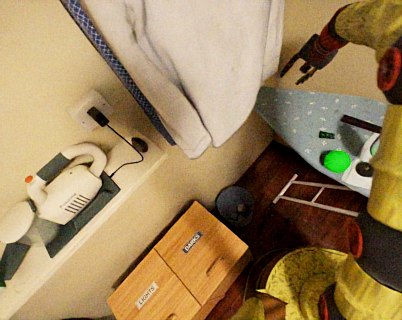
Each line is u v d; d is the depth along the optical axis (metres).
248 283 1.279
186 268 0.958
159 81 0.425
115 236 0.942
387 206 0.261
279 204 1.570
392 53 0.234
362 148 0.743
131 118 0.675
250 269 1.421
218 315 1.348
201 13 0.435
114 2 0.300
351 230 0.319
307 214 1.488
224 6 0.499
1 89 0.422
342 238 1.366
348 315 0.362
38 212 0.499
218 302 1.381
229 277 1.092
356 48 0.836
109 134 0.649
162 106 0.468
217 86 0.592
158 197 1.020
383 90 0.247
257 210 1.592
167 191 1.049
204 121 0.612
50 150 0.551
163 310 0.902
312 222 1.455
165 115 0.494
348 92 0.996
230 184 1.619
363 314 0.322
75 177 0.520
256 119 1.336
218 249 0.960
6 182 0.517
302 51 0.664
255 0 0.508
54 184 0.516
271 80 1.203
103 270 1.016
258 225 1.540
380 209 0.270
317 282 0.515
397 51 0.224
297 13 0.891
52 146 0.549
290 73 1.145
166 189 1.033
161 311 0.903
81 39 0.472
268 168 1.728
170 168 0.965
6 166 0.499
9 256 0.505
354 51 0.849
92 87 0.542
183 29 0.406
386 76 0.241
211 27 0.474
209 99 0.568
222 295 1.300
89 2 0.291
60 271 0.813
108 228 0.880
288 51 1.054
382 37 0.275
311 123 0.846
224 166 1.369
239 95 0.701
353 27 0.403
